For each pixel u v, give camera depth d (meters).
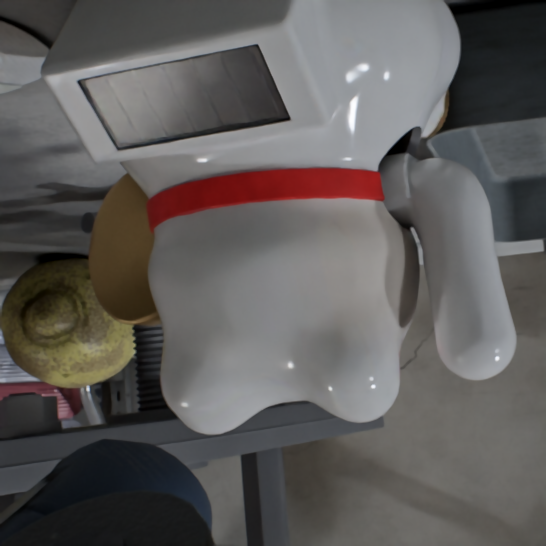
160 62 0.168
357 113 0.183
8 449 0.307
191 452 0.363
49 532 0.062
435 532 1.714
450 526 1.711
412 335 1.759
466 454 1.719
